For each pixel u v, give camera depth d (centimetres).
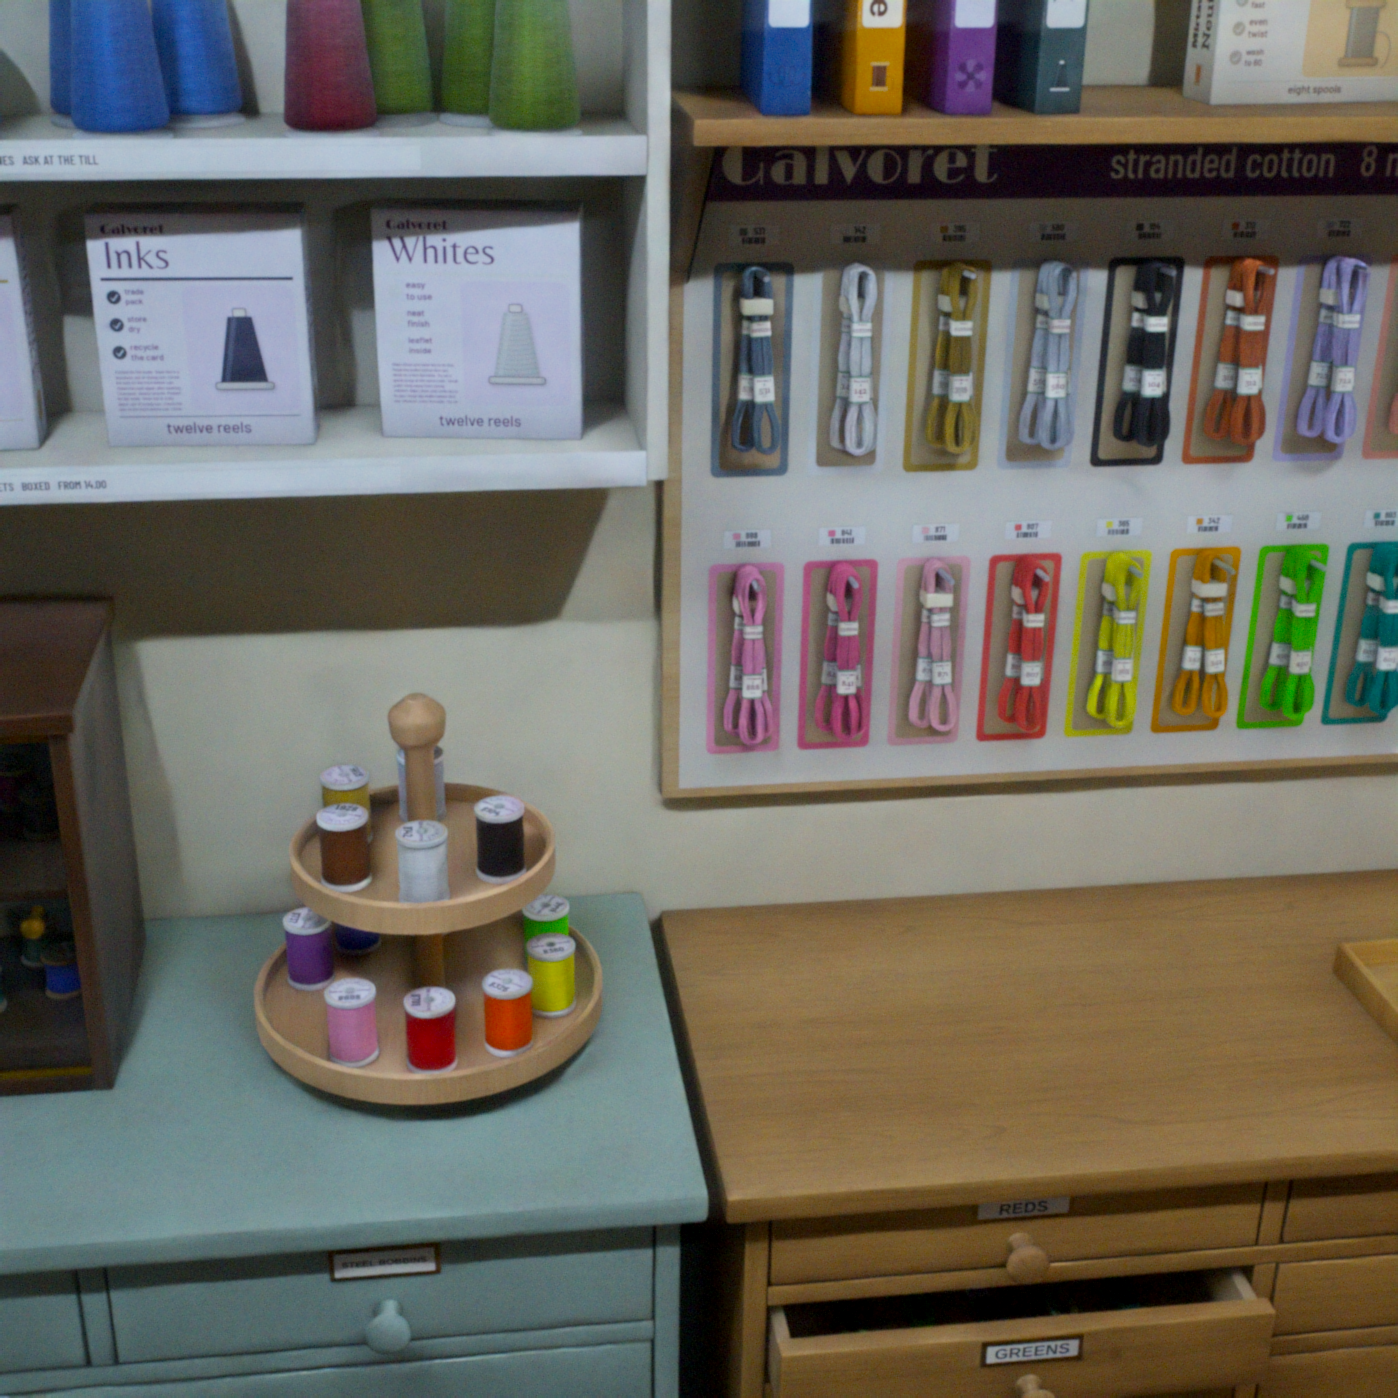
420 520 163.9
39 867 150.0
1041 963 173.9
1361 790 187.1
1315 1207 154.2
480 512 164.3
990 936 177.9
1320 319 163.9
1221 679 173.9
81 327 153.0
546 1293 144.8
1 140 131.4
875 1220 148.8
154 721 167.8
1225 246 161.5
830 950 175.4
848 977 171.4
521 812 147.5
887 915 181.0
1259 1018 166.5
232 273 142.8
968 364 157.8
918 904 182.9
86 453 145.8
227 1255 137.4
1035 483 167.7
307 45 133.2
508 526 165.1
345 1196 140.4
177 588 163.4
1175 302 162.9
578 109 138.6
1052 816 183.7
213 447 147.6
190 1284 140.2
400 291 145.9
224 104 141.5
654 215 139.2
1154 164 158.0
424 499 163.2
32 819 153.2
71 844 142.7
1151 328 159.2
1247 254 162.0
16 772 156.6
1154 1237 153.2
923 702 174.6
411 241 144.4
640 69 139.1
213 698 167.7
